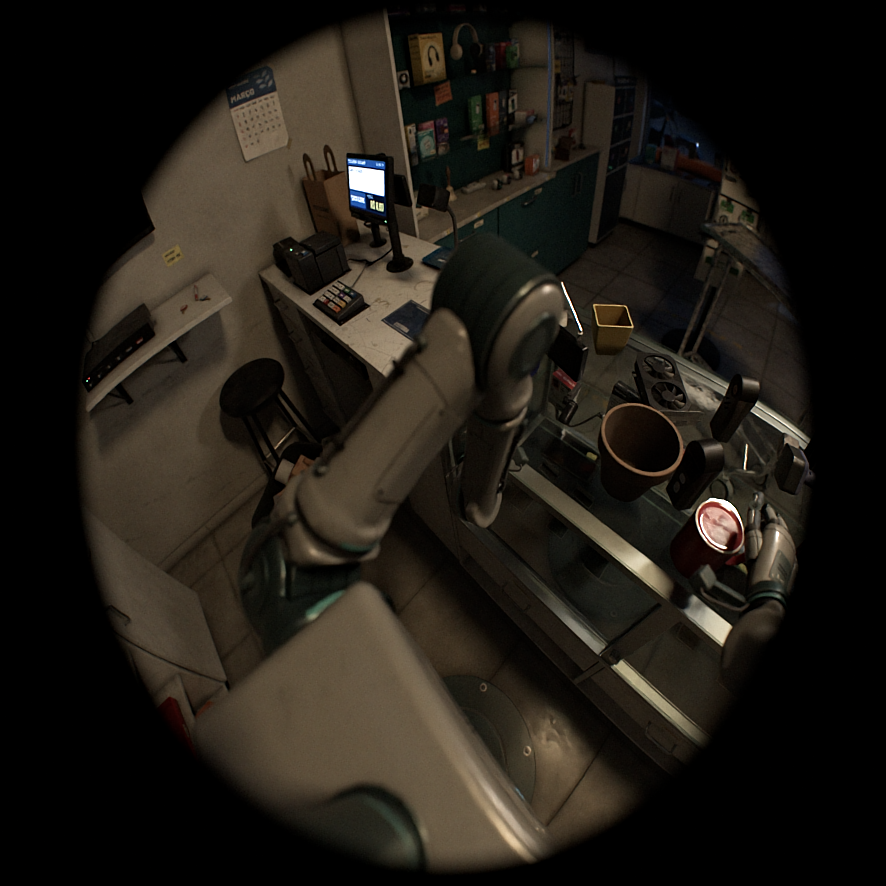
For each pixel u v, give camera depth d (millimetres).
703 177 2751
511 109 1860
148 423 1326
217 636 1449
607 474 574
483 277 233
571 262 2970
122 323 1036
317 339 1398
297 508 274
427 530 1656
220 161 1104
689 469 519
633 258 2962
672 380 704
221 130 1047
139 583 1071
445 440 285
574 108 2380
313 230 1507
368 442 258
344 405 1667
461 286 241
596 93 2298
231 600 1549
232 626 1473
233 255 1307
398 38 1296
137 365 949
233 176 1166
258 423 1423
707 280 1449
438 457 944
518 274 227
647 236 3211
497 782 168
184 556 1716
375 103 1263
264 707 190
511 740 1092
